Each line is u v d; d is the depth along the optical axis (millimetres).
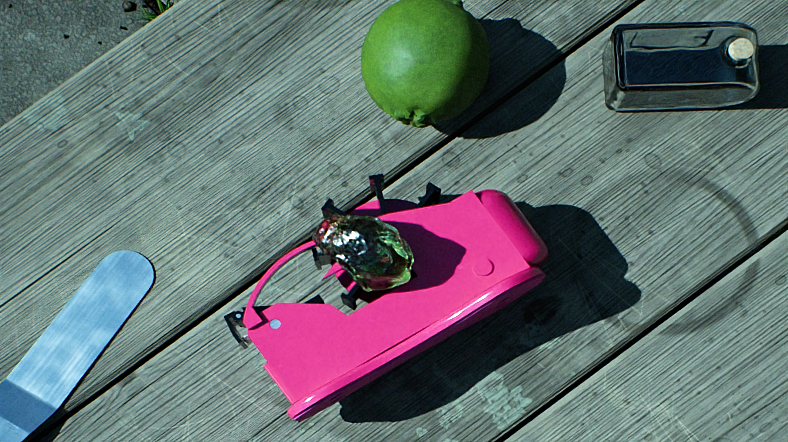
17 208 723
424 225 675
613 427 733
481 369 730
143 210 726
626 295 736
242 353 725
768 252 741
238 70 732
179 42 731
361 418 726
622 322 735
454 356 730
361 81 735
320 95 734
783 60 746
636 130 740
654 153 740
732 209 741
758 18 746
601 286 735
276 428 724
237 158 730
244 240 728
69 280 723
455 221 676
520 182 736
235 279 727
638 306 736
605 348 734
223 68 732
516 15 740
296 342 669
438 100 688
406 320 672
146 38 731
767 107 744
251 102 732
